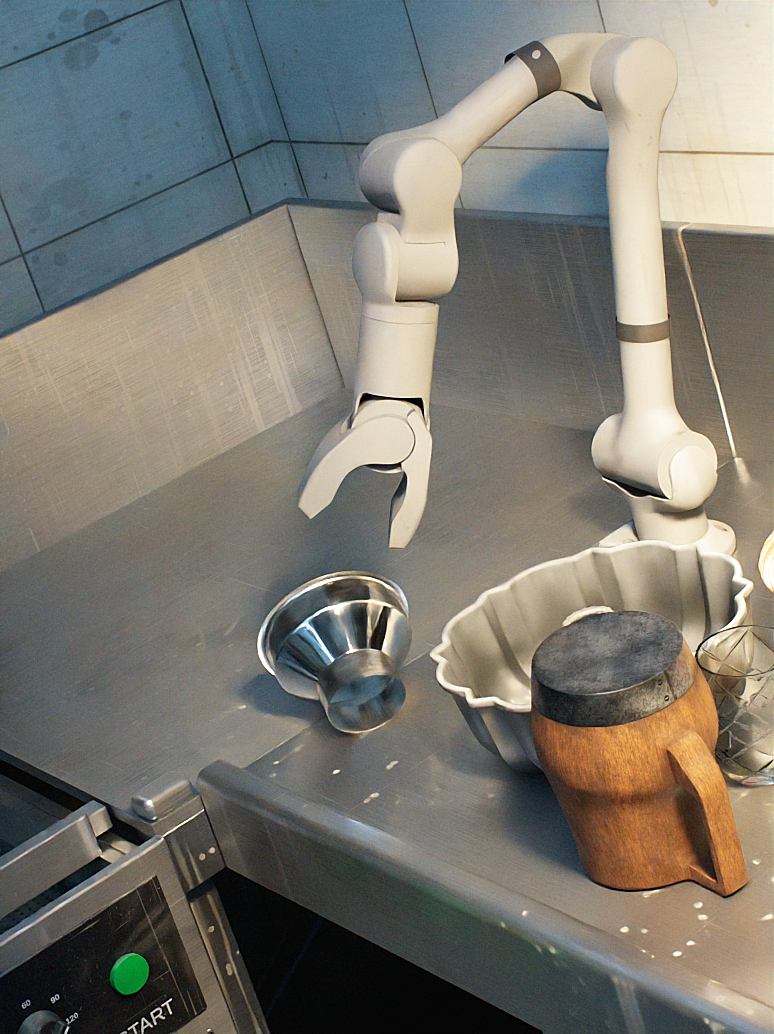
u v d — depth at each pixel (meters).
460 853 1.680
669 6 2.027
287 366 2.692
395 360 1.827
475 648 1.848
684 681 1.509
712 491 1.977
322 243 2.631
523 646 1.879
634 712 1.491
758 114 2.002
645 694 1.490
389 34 2.377
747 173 2.047
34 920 1.776
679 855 1.551
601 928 1.541
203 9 2.577
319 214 2.606
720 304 2.123
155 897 1.835
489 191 2.367
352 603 1.881
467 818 1.724
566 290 2.301
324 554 2.282
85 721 2.079
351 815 1.779
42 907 1.981
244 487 2.527
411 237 1.803
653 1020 1.445
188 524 2.470
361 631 1.880
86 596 2.361
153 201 2.574
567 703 1.502
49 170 2.489
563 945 1.503
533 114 2.250
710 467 1.964
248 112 2.634
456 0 2.262
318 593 1.890
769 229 2.040
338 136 2.543
